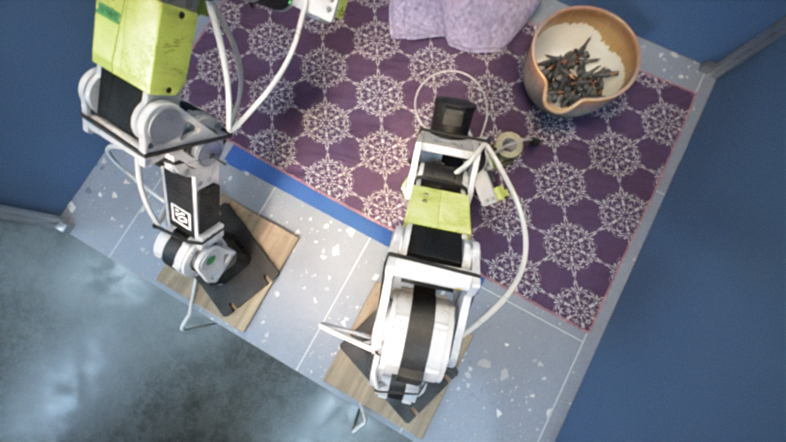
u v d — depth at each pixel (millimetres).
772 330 367
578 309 642
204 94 735
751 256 433
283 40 749
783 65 547
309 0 414
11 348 1550
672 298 520
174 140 354
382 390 471
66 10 550
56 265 1604
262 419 1470
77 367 1528
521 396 622
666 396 446
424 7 720
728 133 588
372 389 623
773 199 444
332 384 626
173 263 508
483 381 628
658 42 716
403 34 738
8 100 539
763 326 378
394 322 300
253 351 1515
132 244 689
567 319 640
